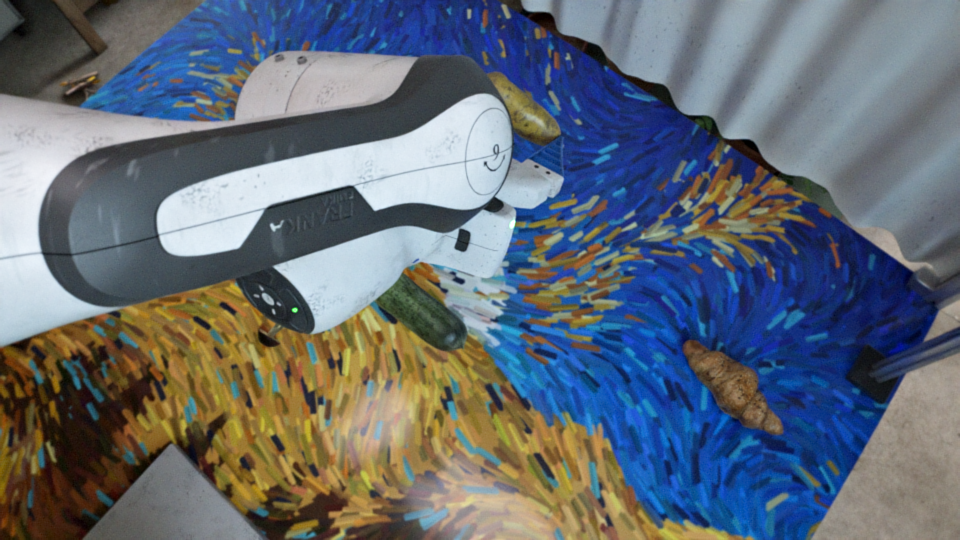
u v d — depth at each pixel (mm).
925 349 687
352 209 285
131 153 210
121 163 206
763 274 871
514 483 777
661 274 873
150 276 222
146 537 740
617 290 866
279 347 845
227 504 754
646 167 935
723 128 942
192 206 226
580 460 785
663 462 782
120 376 833
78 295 213
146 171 211
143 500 756
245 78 1010
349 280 397
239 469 787
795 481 769
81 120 215
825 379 815
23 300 207
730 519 755
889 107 733
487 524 760
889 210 842
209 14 1064
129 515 750
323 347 844
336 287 390
